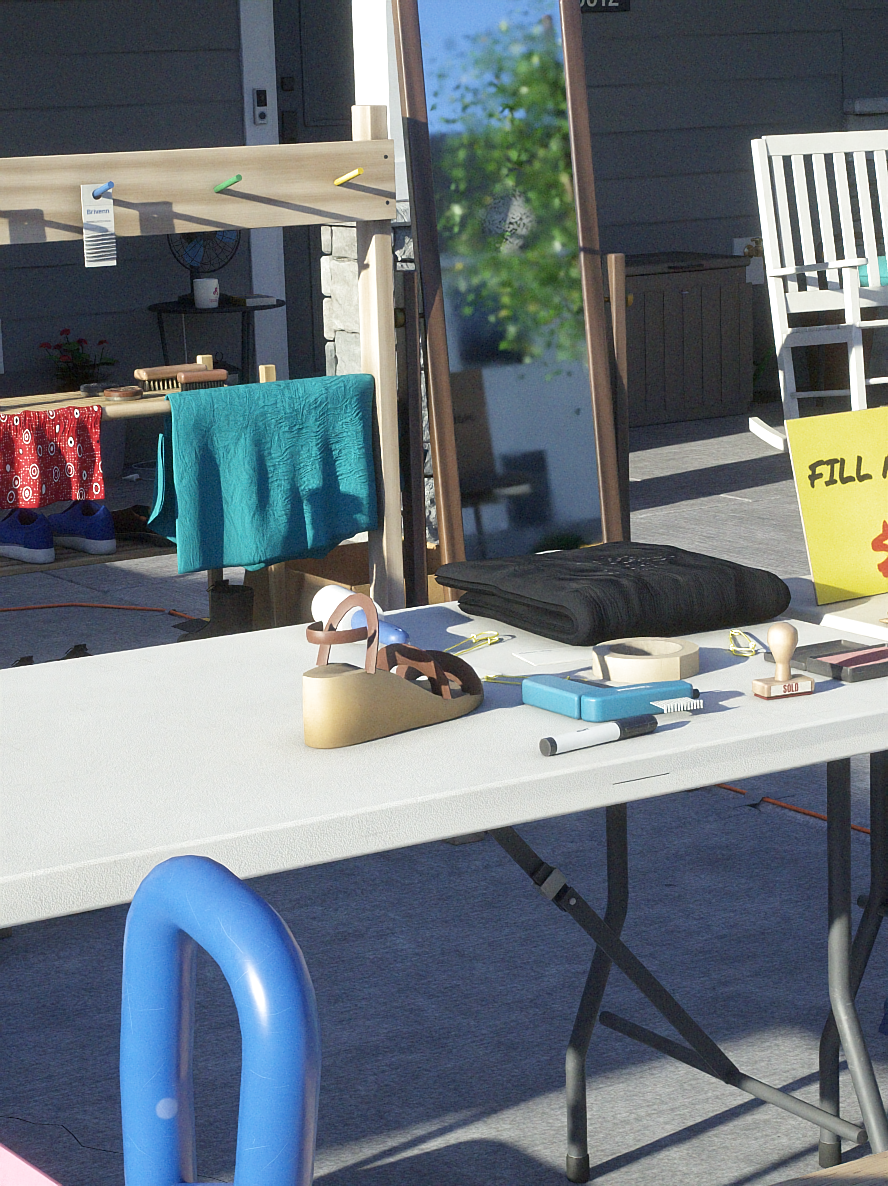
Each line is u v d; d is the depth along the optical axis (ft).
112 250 15.493
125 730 9.184
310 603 18.758
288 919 15.257
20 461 15.625
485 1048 13.186
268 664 10.115
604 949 10.195
